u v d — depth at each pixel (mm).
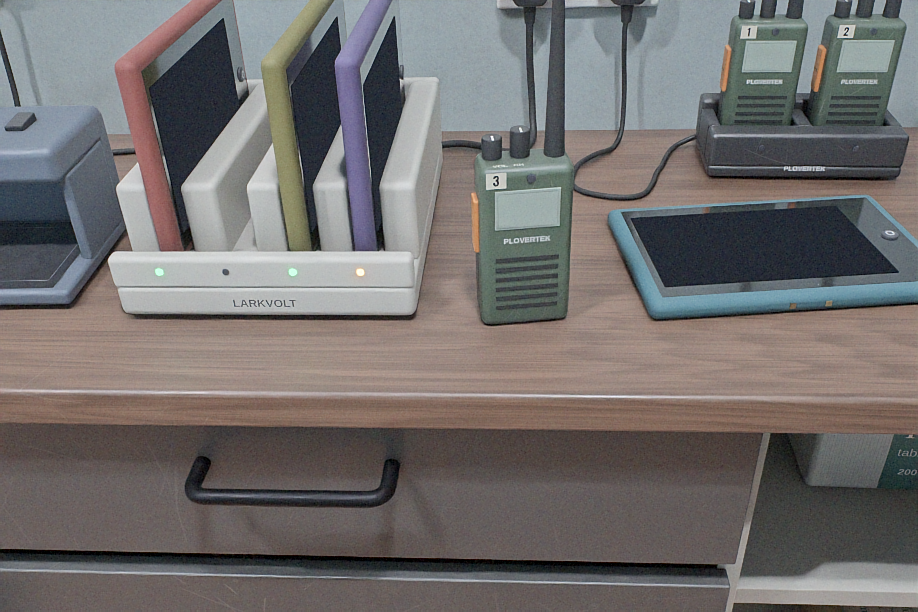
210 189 569
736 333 555
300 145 546
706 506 580
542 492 581
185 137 587
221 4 658
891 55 700
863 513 743
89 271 626
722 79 735
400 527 607
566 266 549
